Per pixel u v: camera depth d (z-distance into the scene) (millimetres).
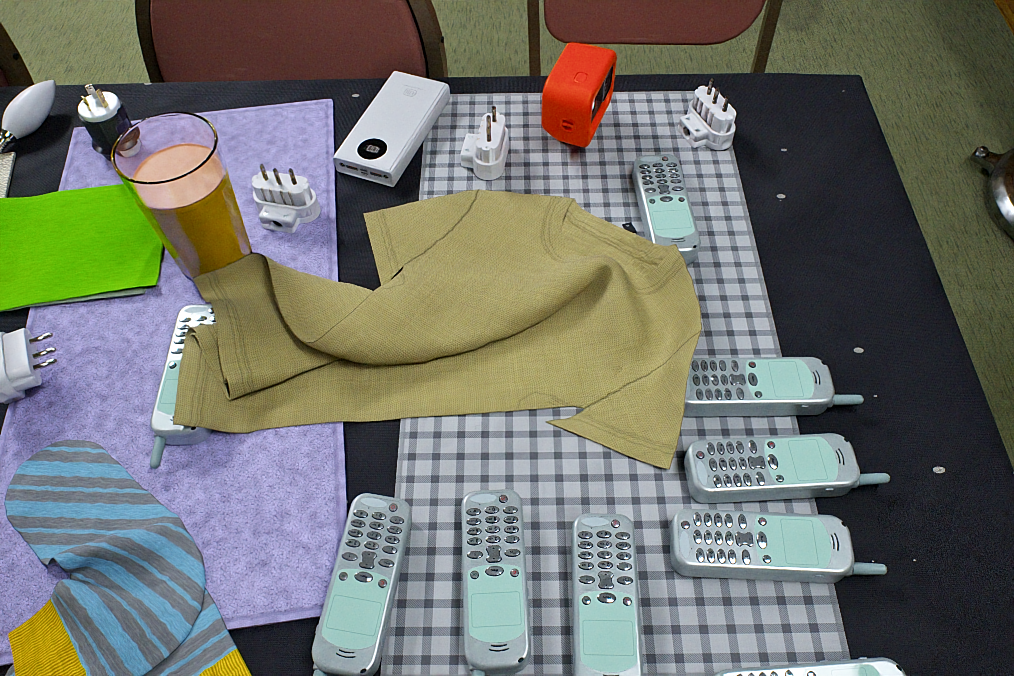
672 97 925
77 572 603
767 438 650
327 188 848
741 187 842
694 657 578
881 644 581
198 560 619
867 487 651
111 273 781
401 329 711
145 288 774
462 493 653
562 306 743
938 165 1900
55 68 2167
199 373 683
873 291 762
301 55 1006
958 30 2197
